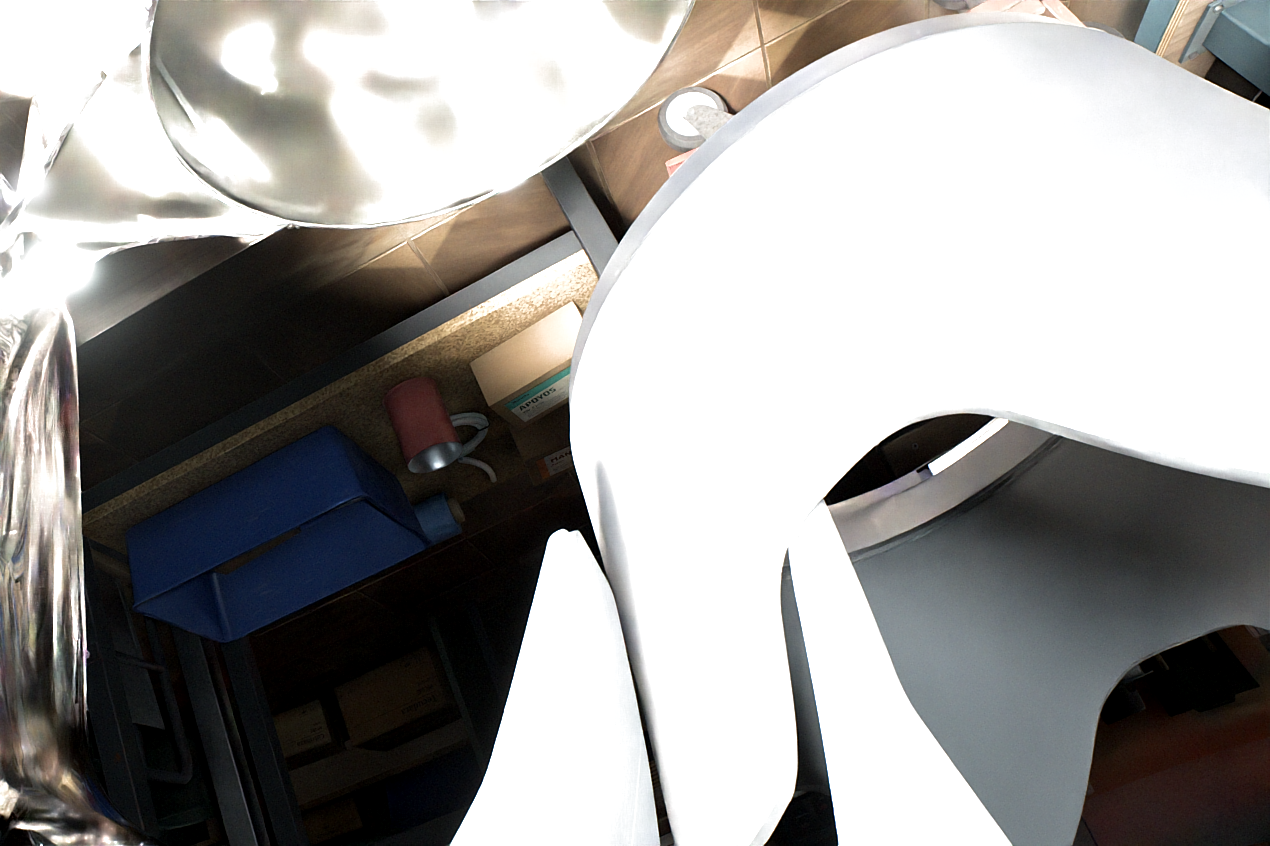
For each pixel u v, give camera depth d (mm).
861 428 85
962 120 90
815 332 92
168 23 150
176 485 1561
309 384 1494
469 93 146
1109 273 74
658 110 1478
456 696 2881
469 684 3004
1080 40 95
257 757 1844
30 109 128
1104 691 131
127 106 138
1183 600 126
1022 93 89
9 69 224
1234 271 69
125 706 1492
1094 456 140
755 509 93
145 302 300
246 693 1896
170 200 133
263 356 1755
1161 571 129
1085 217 78
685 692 101
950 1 1273
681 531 104
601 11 133
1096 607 136
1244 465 60
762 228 102
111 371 1687
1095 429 68
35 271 128
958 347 80
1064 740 133
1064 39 95
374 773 3461
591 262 1364
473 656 3206
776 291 98
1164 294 70
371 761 3481
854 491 1277
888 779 70
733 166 108
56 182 131
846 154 97
